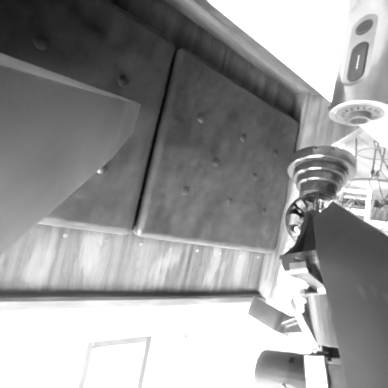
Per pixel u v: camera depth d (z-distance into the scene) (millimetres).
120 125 64
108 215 524
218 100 657
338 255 70
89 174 63
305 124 856
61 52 454
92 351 2055
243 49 731
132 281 626
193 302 704
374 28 171
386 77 165
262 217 783
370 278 59
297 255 246
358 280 62
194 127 623
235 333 5938
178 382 3844
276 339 6084
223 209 694
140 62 536
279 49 284
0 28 404
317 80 325
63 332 1937
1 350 1726
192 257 721
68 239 539
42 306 499
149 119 557
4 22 407
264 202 783
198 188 643
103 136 59
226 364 4594
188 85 605
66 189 56
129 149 538
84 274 562
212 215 674
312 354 237
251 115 726
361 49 175
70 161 51
